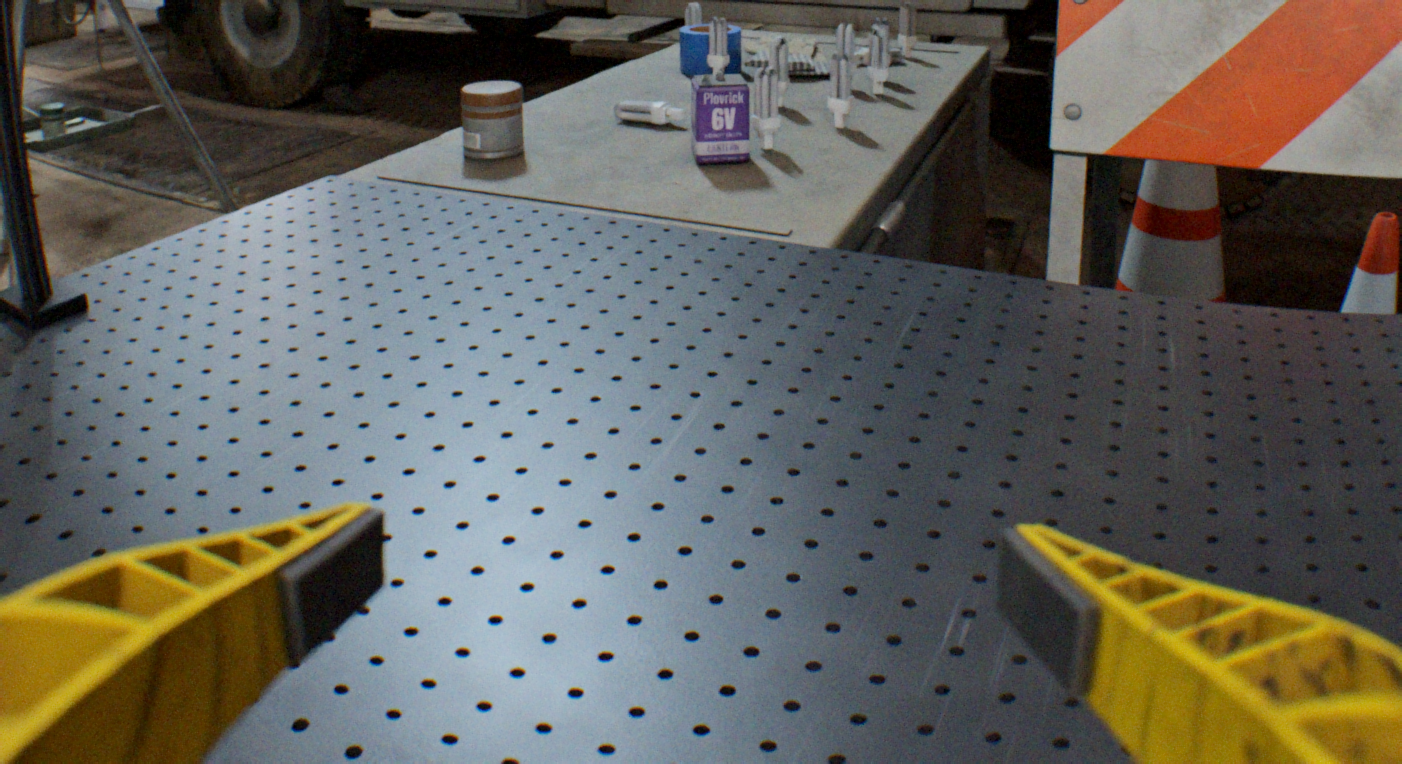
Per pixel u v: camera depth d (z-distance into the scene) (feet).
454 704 1.073
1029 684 1.122
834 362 1.989
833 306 2.240
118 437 1.576
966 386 1.898
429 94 14.730
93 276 2.276
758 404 1.834
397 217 2.793
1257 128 3.126
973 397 1.858
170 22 14.428
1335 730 0.187
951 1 10.176
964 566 1.385
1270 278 8.171
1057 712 1.055
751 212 3.457
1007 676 1.144
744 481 1.601
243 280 2.341
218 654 0.236
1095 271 4.398
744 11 11.055
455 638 1.211
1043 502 1.533
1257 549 1.341
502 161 4.046
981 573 1.367
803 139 4.371
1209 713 0.207
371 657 1.141
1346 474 1.496
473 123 4.038
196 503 1.430
